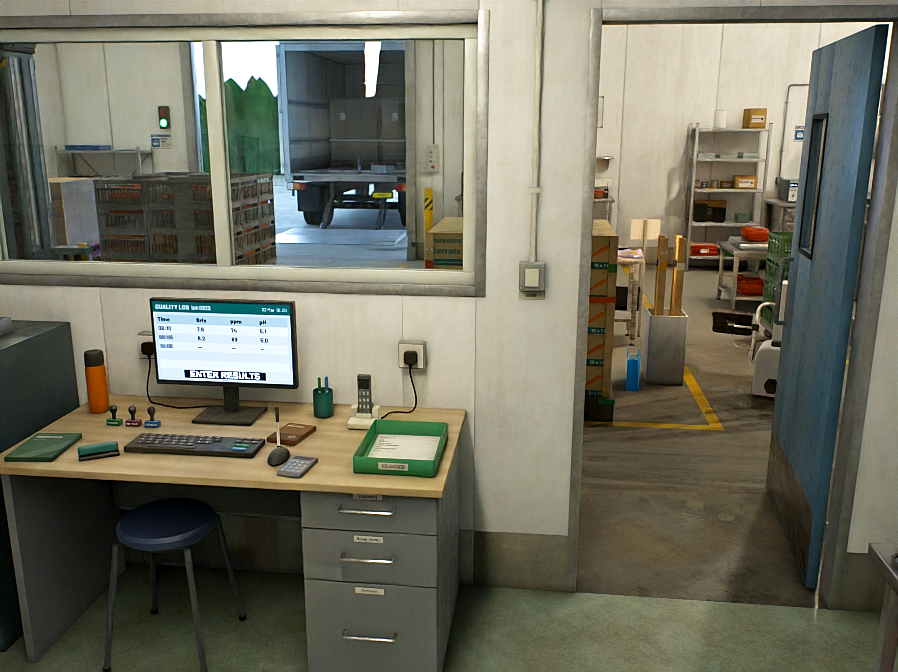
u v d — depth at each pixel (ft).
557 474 10.017
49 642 9.209
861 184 9.166
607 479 13.741
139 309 10.127
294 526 10.611
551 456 9.969
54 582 9.268
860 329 9.283
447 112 35.236
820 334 10.363
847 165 9.550
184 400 10.190
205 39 9.288
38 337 9.572
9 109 21.183
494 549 10.357
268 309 9.157
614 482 13.625
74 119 37.245
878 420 9.393
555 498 10.098
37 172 22.343
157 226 20.561
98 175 37.426
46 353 9.738
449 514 8.984
